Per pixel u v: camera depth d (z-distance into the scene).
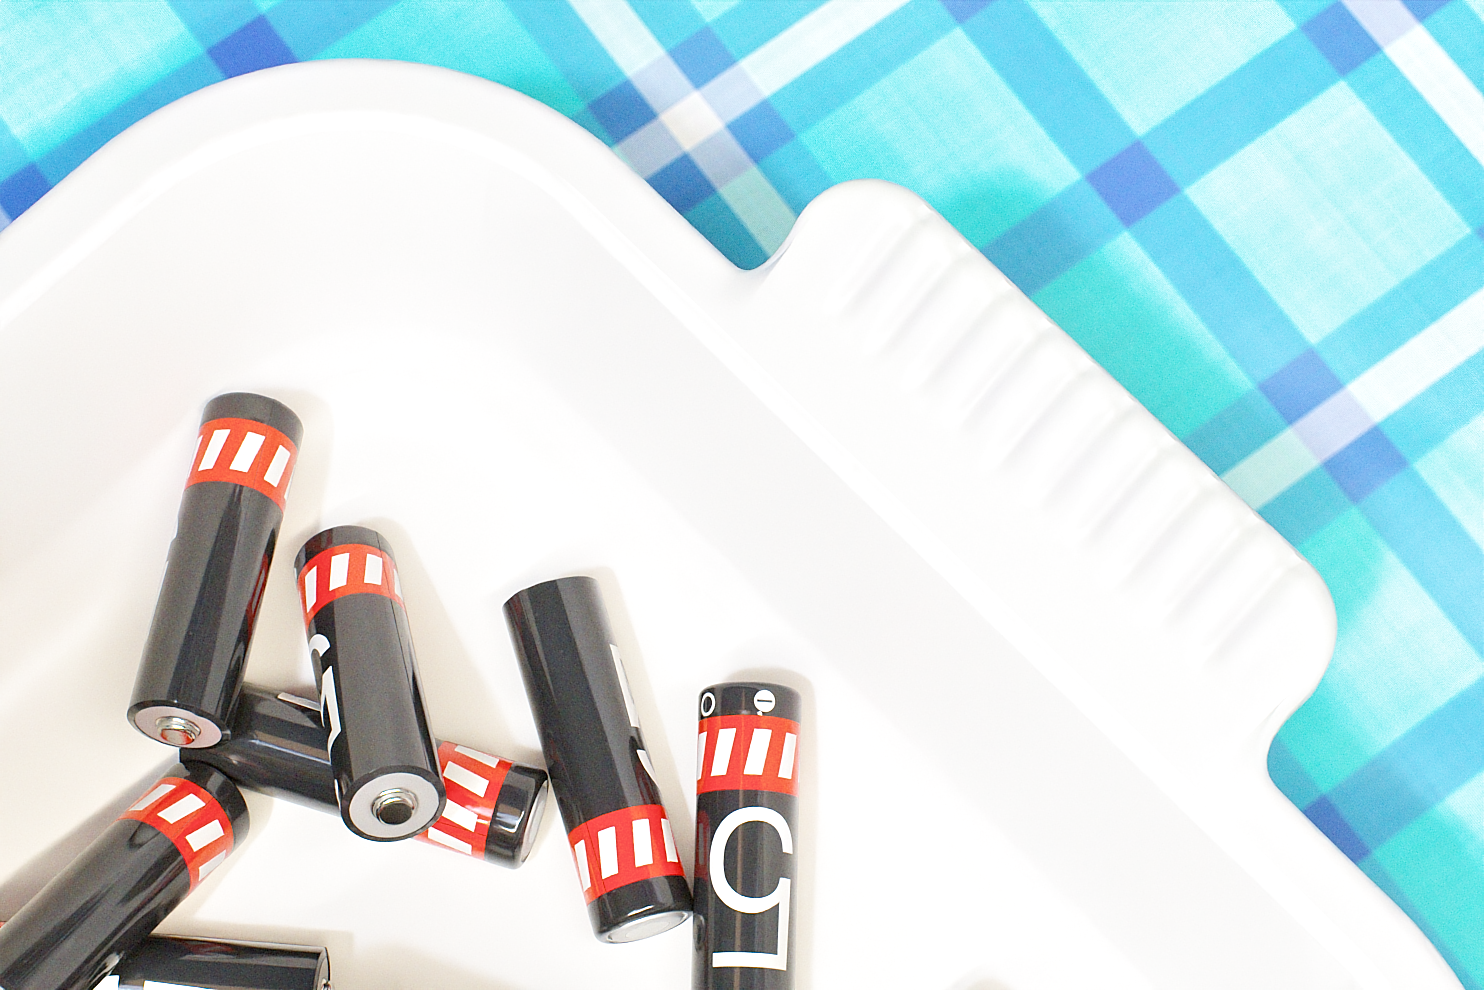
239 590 0.528
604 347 0.523
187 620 0.523
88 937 0.506
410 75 0.504
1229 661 0.470
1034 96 0.587
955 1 0.592
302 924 0.537
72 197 0.498
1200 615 0.471
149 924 0.516
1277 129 0.585
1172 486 0.470
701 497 0.533
